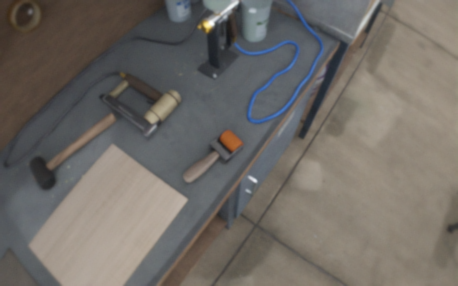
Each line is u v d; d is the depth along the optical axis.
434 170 1.760
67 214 0.710
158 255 0.676
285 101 0.897
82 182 0.754
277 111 0.879
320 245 1.543
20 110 0.801
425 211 1.624
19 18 0.628
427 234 1.553
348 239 1.556
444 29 2.548
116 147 0.807
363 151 1.824
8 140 0.809
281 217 1.619
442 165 1.778
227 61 0.965
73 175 0.769
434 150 1.835
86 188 0.746
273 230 1.584
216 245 1.542
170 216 0.718
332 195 1.682
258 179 1.322
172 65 0.963
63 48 0.831
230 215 1.285
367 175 1.744
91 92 0.909
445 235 1.542
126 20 1.003
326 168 1.765
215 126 0.850
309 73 0.941
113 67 0.961
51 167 0.746
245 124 0.855
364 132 1.893
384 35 2.394
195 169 0.750
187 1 1.002
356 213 1.628
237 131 0.843
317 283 1.445
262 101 0.895
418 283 1.413
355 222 1.603
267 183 1.715
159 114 0.814
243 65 0.966
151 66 0.961
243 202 1.326
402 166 1.774
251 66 0.964
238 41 1.022
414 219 1.602
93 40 0.924
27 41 0.695
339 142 1.853
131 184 0.756
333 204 1.655
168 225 0.709
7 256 0.643
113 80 0.932
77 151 0.806
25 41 0.689
